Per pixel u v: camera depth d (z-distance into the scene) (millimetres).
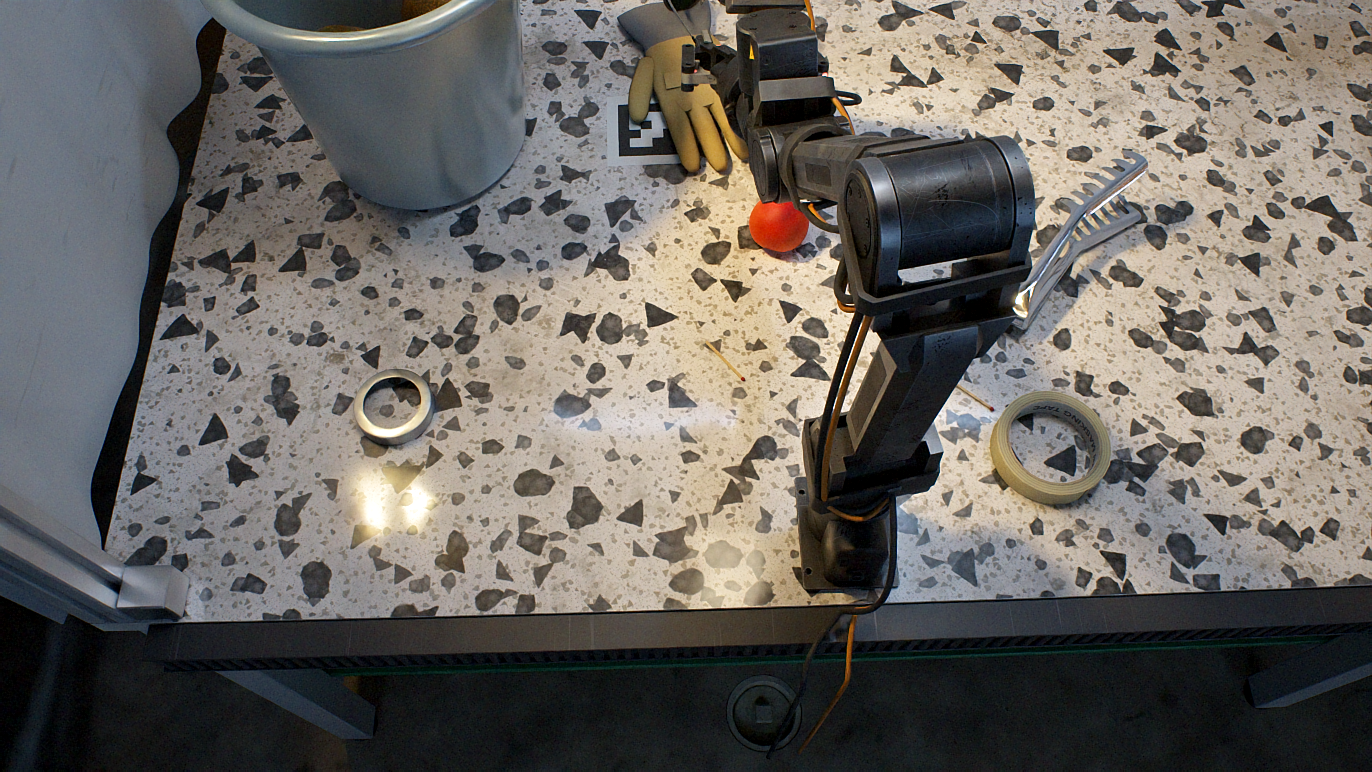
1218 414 939
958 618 858
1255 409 941
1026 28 1160
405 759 1471
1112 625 854
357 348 974
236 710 1502
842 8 1174
